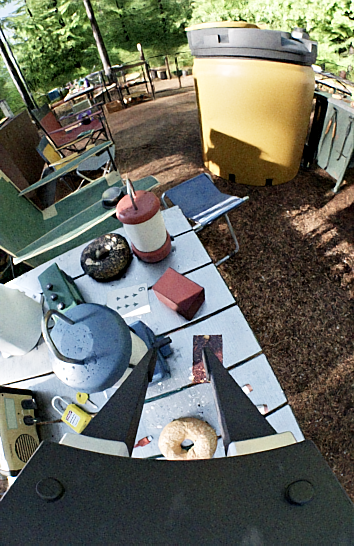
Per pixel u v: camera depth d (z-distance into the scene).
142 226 0.350
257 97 0.940
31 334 0.370
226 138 1.309
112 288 0.424
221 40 0.716
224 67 0.865
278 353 0.902
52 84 7.117
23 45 3.625
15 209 0.921
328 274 1.056
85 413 0.290
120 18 6.525
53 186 2.161
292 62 0.706
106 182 1.218
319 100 1.029
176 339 0.348
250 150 1.292
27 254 0.676
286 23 3.453
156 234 0.376
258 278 1.135
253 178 1.491
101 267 0.414
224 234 1.338
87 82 2.943
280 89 0.852
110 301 0.406
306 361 0.846
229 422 0.065
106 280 0.437
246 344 0.322
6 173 1.398
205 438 0.232
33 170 1.749
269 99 0.927
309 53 0.625
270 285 1.099
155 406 0.291
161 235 0.391
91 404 0.300
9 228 0.812
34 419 0.260
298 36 0.651
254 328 0.994
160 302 0.390
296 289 1.054
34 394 0.320
